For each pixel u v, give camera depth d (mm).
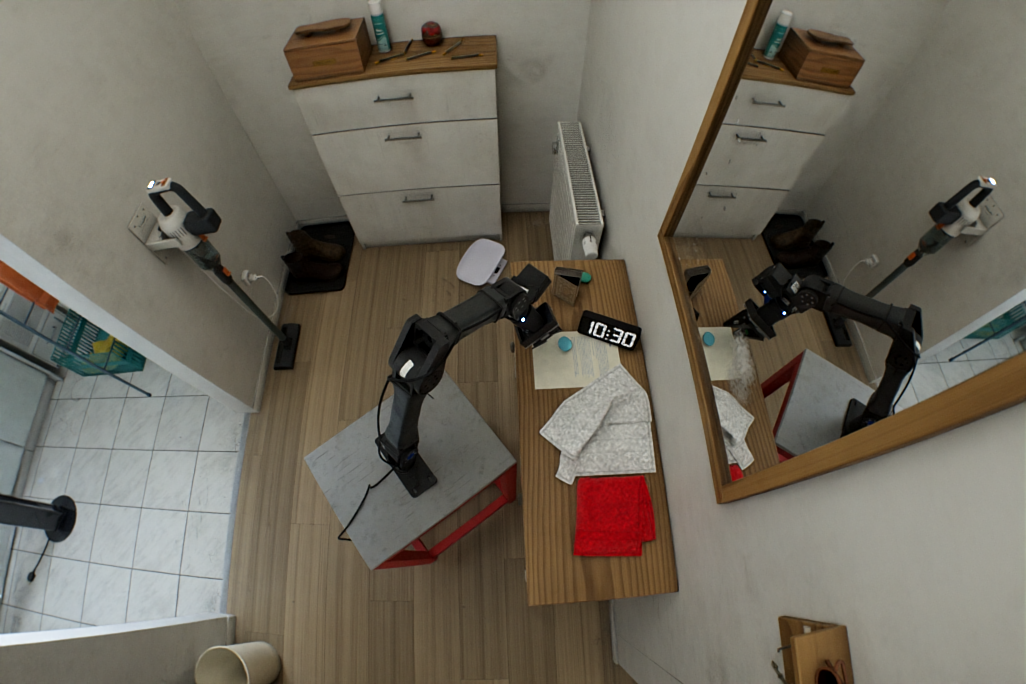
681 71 761
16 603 1509
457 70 1428
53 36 772
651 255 1066
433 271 2290
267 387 2019
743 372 628
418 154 1774
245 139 1810
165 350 1343
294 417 1954
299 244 2207
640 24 940
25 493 1753
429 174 1884
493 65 1409
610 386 1123
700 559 813
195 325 1516
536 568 944
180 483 1810
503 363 2060
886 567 350
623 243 1314
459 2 1382
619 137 1249
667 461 1014
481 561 1692
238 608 1587
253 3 1276
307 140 1902
